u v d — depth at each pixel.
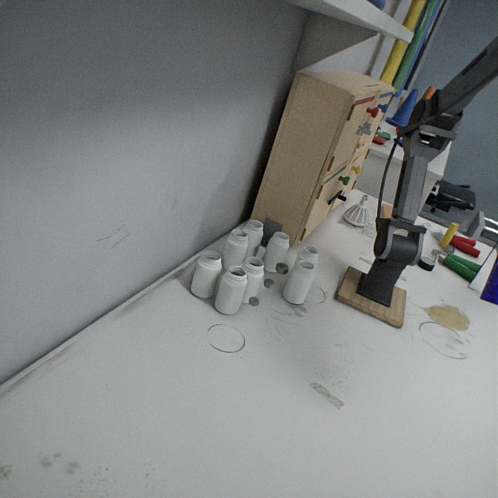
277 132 0.987
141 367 0.630
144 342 0.673
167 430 0.554
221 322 0.765
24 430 0.504
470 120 3.477
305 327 0.819
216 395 0.624
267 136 1.040
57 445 0.499
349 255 1.136
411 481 0.590
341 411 0.664
